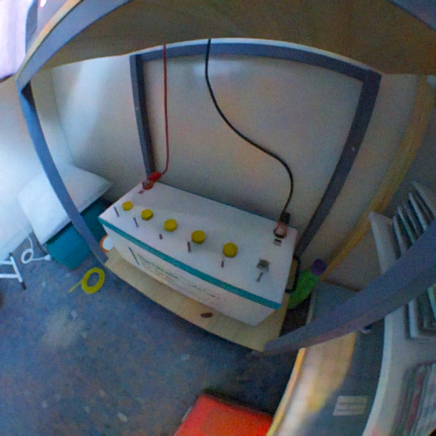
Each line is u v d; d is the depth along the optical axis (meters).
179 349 0.506
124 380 0.393
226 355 0.497
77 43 0.135
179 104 0.466
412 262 0.079
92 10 0.050
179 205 0.487
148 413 0.316
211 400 0.280
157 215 0.456
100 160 0.845
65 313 0.527
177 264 0.363
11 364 0.240
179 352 0.498
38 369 0.301
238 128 0.444
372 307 0.109
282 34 0.177
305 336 0.216
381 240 0.272
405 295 0.081
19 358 0.288
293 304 0.579
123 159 0.746
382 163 0.306
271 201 0.544
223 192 0.611
